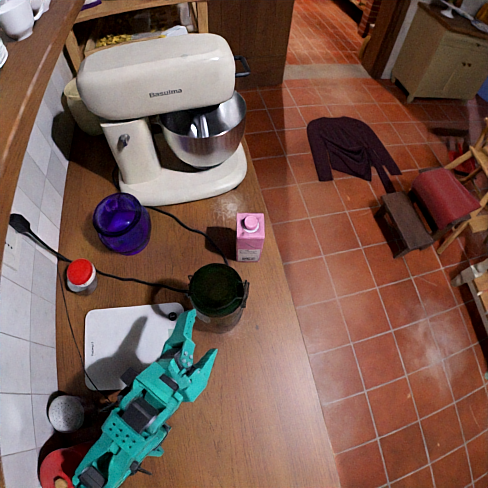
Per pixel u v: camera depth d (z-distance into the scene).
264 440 0.501
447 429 1.214
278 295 0.637
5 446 0.315
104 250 0.673
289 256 1.664
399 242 1.724
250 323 0.608
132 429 0.282
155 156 0.688
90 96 0.477
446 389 1.315
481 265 1.340
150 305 0.600
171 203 0.718
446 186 1.408
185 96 0.527
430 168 1.468
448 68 2.033
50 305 0.581
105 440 0.286
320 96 2.348
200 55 0.471
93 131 0.820
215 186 0.724
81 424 0.436
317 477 0.466
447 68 2.033
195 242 0.689
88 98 0.480
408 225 1.537
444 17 1.690
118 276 0.645
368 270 1.635
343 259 1.663
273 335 0.597
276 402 0.535
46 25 0.338
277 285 0.647
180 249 0.680
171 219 0.716
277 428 0.512
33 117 0.265
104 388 0.517
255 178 0.779
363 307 1.535
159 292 0.632
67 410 0.431
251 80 2.273
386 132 2.180
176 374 0.346
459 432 1.200
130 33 0.918
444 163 2.065
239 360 0.572
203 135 0.705
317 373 1.376
